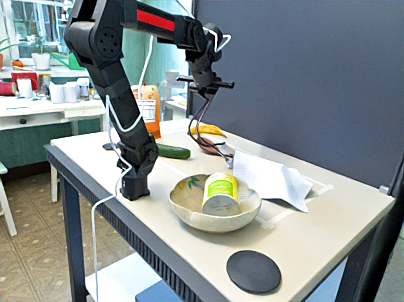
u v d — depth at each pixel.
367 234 0.746
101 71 0.520
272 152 1.034
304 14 0.884
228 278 0.483
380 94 0.779
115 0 0.485
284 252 0.552
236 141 1.114
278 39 0.961
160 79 2.742
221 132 1.151
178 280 0.490
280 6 0.934
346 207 0.723
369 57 0.781
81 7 0.507
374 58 0.774
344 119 0.857
